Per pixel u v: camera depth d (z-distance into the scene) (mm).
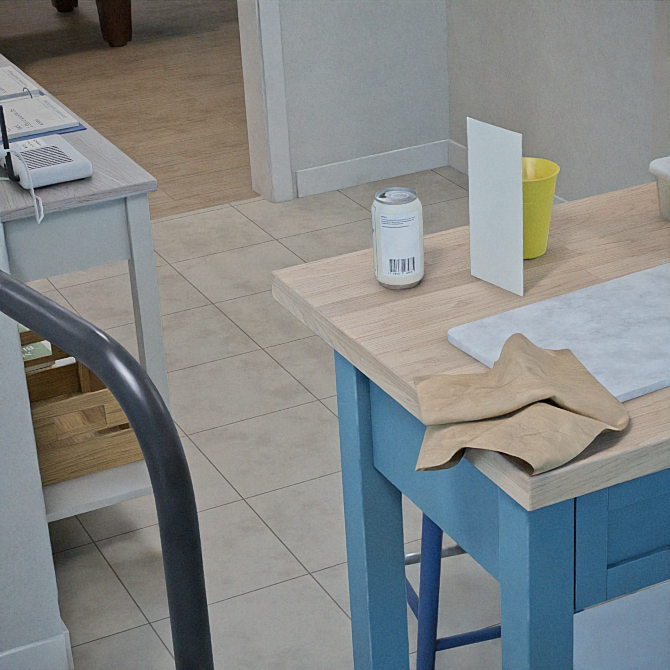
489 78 5039
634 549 1872
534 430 1756
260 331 4306
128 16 6895
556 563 1817
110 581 3283
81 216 2984
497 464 1785
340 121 5166
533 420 1769
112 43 6915
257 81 5026
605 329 2021
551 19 4649
